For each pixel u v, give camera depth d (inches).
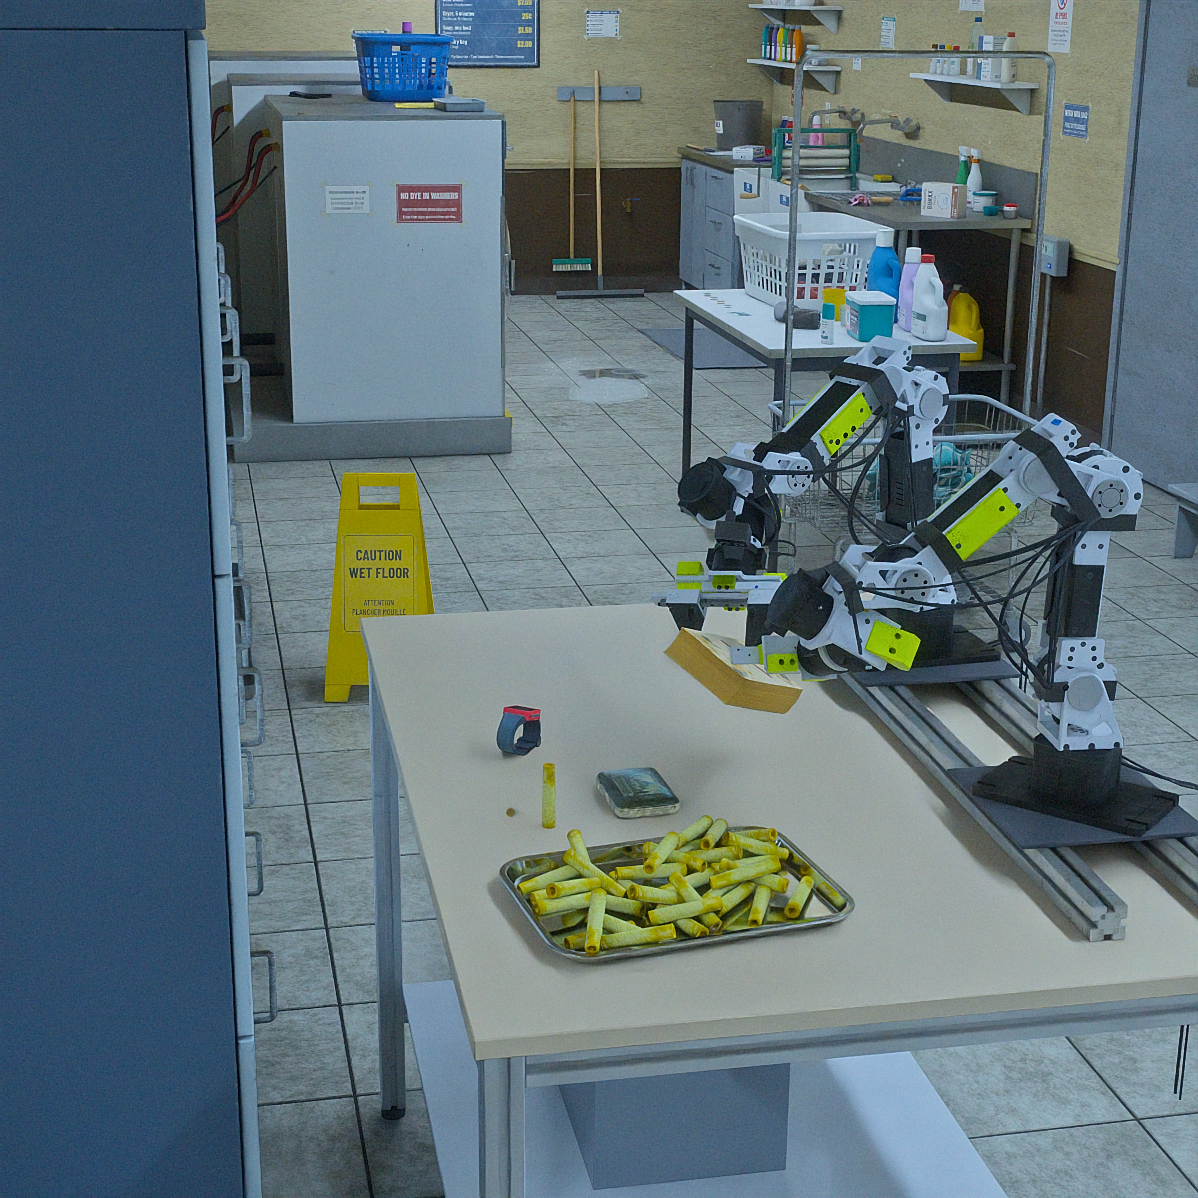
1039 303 337.46
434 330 311.42
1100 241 313.89
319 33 455.46
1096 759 88.45
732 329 247.51
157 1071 89.68
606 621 122.14
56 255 78.41
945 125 374.45
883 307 235.62
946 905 84.60
